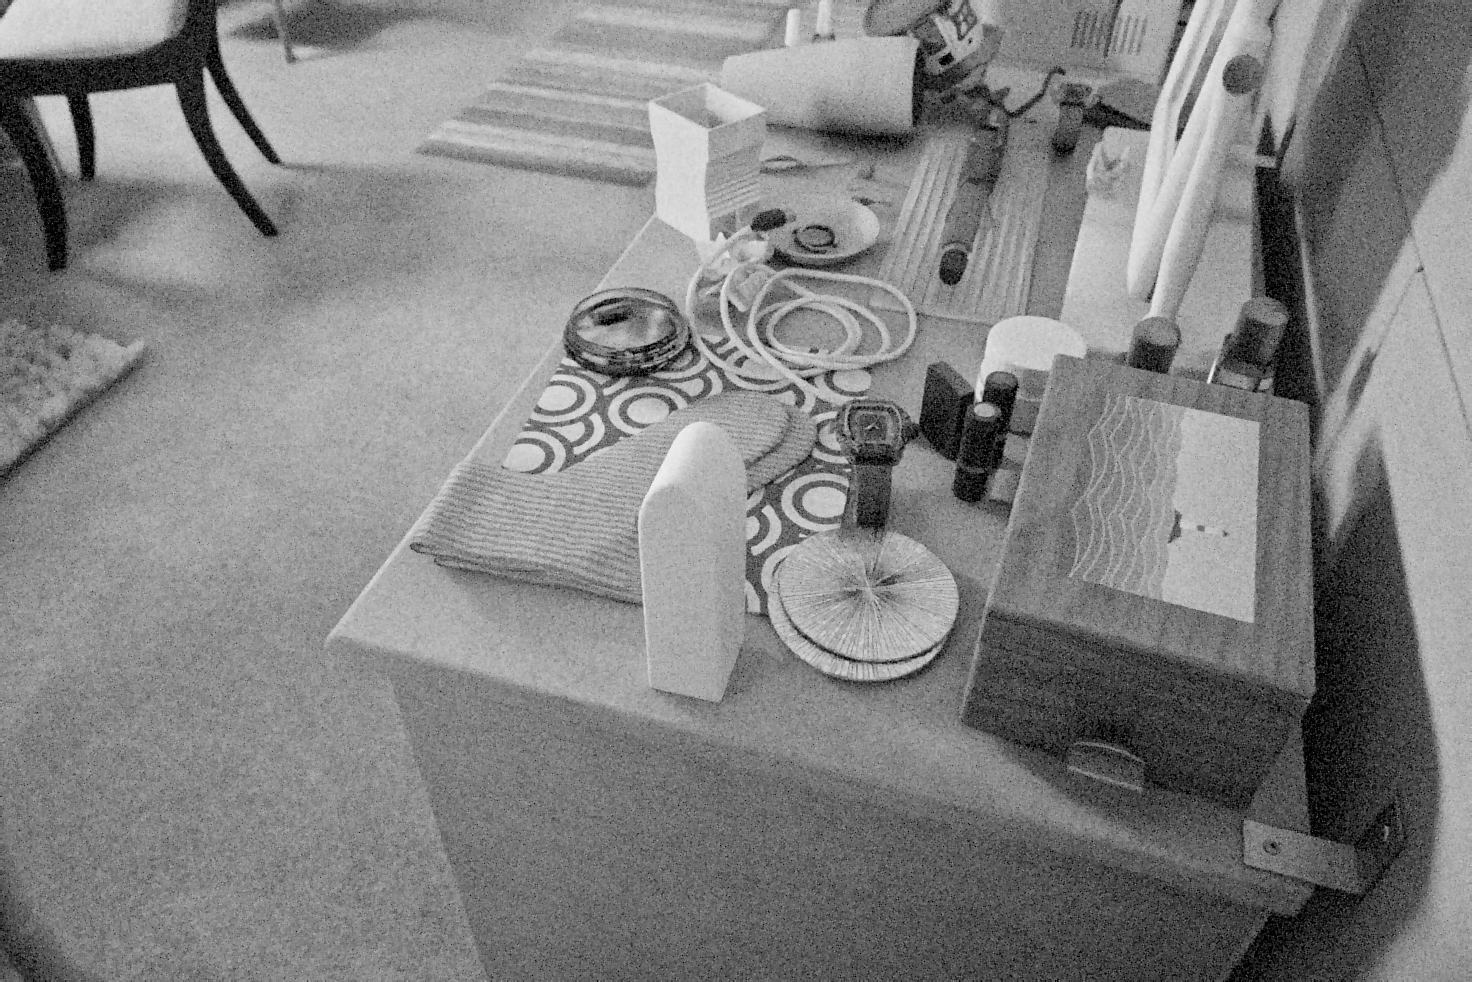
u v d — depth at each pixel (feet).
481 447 2.393
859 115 3.432
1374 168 2.392
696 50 11.008
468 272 7.850
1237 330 2.236
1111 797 1.754
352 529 5.887
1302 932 1.845
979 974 2.202
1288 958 1.884
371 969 4.127
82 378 6.659
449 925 4.256
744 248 2.831
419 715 2.208
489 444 2.401
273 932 4.231
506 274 7.832
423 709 2.187
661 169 3.031
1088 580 1.678
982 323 2.758
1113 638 1.597
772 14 11.791
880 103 3.385
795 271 2.823
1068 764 1.676
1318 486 2.295
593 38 11.236
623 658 1.959
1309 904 1.841
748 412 2.434
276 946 4.190
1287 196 3.210
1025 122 3.664
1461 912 1.340
